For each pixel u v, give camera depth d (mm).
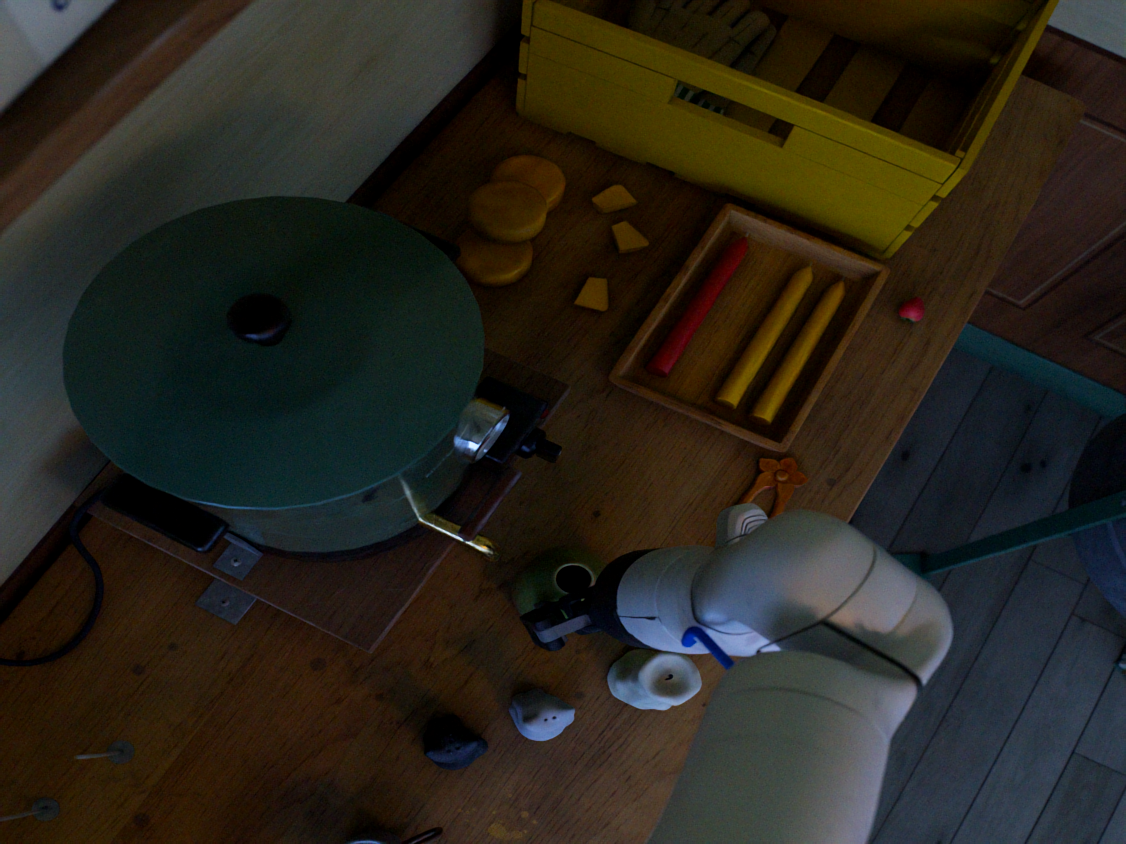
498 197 943
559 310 968
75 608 846
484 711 841
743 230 1000
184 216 573
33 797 792
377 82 859
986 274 1015
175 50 298
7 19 254
